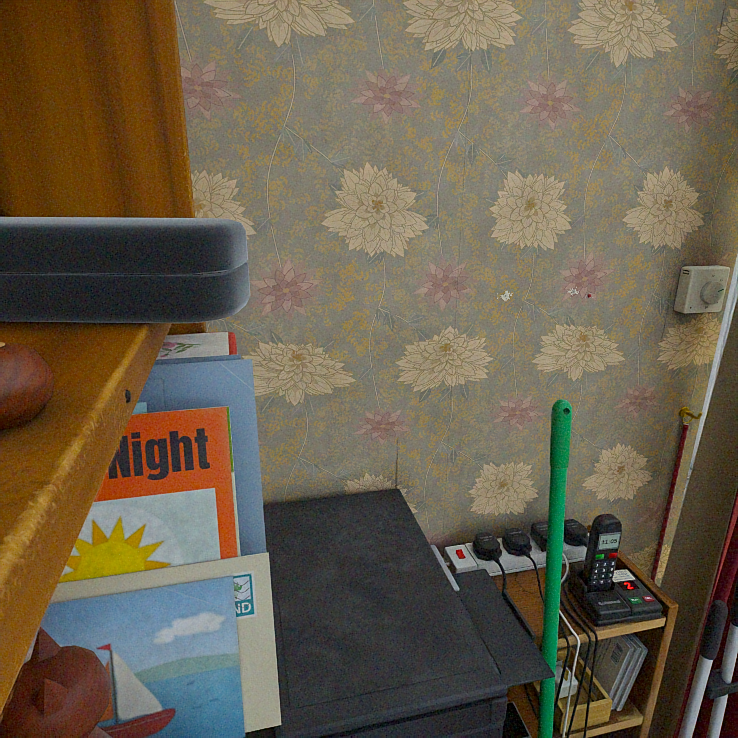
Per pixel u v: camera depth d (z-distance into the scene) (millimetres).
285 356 873
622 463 1118
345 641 654
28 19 361
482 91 813
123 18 373
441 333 926
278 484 945
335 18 737
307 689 592
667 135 907
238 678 341
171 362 364
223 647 338
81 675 234
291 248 821
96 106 386
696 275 977
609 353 1022
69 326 254
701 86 894
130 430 324
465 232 878
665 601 913
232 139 755
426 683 601
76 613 318
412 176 829
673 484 1151
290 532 858
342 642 653
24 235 244
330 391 912
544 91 835
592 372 1026
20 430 148
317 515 902
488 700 599
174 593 330
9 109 374
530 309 952
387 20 753
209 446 335
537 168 872
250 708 344
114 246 244
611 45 837
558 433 764
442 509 1046
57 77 375
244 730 342
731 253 1014
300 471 947
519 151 856
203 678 336
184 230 243
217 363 360
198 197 768
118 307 253
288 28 728
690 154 929
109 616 322
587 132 873
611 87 858
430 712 585
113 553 324
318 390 906
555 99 843
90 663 241
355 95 774
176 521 332
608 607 893
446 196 852
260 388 881
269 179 782
